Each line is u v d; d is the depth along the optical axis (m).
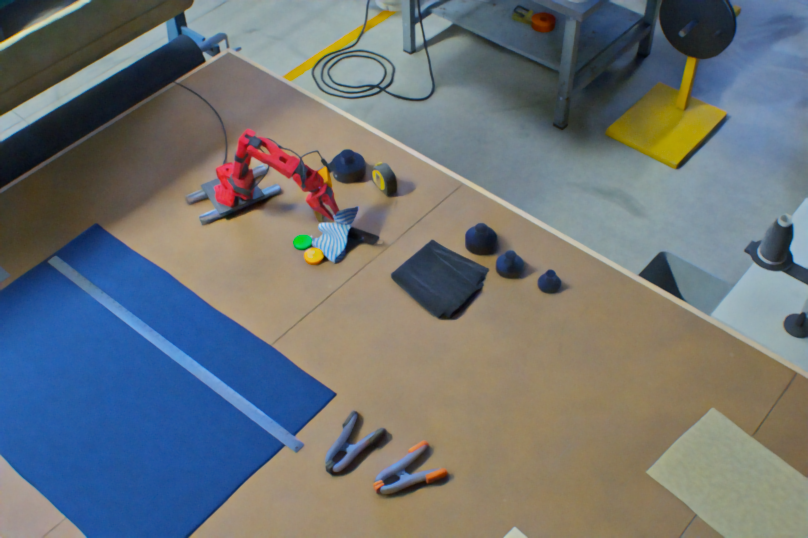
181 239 2.479
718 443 2.008
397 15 4.562
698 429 2.033
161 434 2.072
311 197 2.377
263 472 2.001
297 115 2.815
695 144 3.806
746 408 2.066
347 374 2.167
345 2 4.656
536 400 2.101
